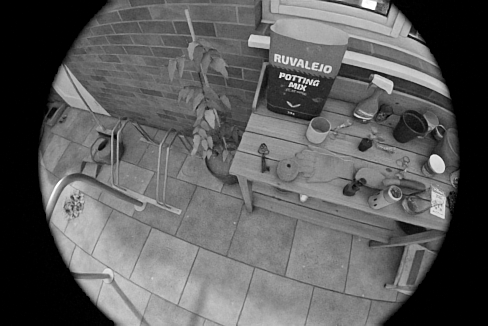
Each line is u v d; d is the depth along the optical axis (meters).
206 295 1.234
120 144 1.778
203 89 0.747
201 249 1.379
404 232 1.335
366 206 0.632
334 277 1.241
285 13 0.715
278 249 1.355
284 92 0.712
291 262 1.308
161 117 1.684
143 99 1.498
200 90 0.747
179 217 1.496
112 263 1.342
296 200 1.253
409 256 1.125
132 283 1.275
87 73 1.382
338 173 0.684
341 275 1.243
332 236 1.370
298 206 1.235
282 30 0.608
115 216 1.519
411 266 1.092
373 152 0.725
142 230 1.459
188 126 1.675
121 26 0.880
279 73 0.645
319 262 1.295
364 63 0.667
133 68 1.177
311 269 1.278
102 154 1.616
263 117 0.831
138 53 1.039
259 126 0.810
